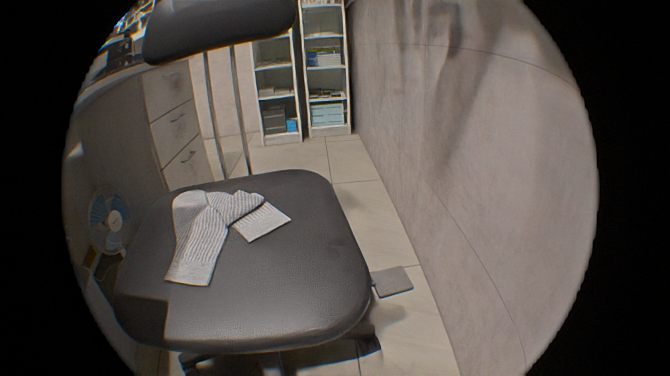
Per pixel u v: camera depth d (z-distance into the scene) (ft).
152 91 2.290
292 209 1.405
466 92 1.492
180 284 0.949
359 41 4.781
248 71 6.298
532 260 0.958
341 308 0.898
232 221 1.264
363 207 3.783
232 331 0.806
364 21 4.031
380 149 4.279
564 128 0.671
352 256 1.125
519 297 1.026
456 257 1.870
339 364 1.838
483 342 1.315
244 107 6.805
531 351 0.724
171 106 2.782
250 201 1.361
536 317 0.817
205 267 1.021
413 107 2.544
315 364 1.847
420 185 2.617
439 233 2.203
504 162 1.205
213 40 1.418
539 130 0.866
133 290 0.888
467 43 1.311
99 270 2.563
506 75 1.026
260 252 1.116
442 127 1.955
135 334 0.712
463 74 1.474
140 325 0.745
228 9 1.319
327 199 1.521
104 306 1.336
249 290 0.949
